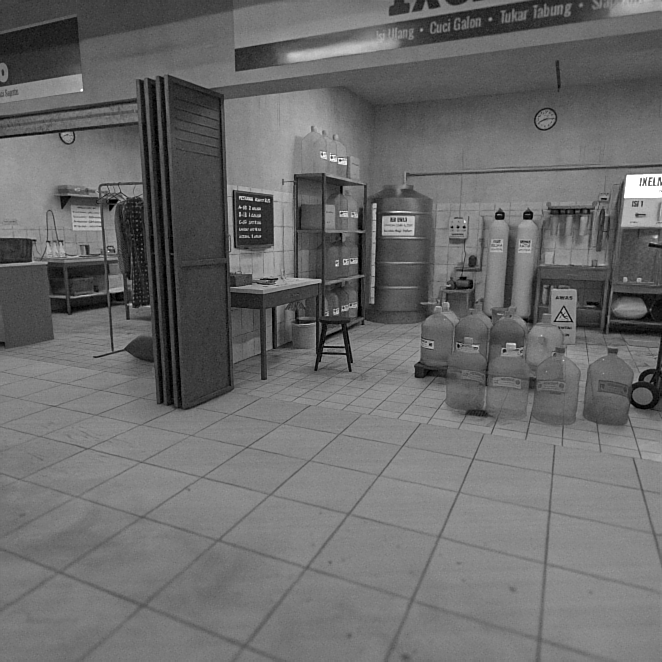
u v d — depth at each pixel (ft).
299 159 18.062
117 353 16.706
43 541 6.653
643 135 20.021
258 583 5.892
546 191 21.787
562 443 9.870
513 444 9.790
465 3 9.062
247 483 8.214
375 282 22.212
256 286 14.124
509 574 6.078
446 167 23.308
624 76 19.314
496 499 7.782
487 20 8.967
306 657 4.877
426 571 6.121
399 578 5.995
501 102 21.891
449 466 8.857
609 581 5.969
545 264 21.186
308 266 19.418
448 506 7.570
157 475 8.457
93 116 13.299
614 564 6.276
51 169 24.698
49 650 4.937
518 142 21.896
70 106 13.344
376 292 22.259
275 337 17.409
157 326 11.445
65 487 8.045
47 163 24.485
